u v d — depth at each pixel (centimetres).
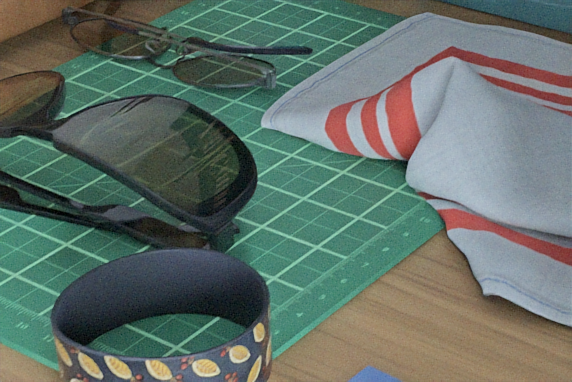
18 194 56.7
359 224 54.6
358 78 65.3
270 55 68.1
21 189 55.8
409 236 53.7
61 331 46.3
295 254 52.9
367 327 49.2
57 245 54.0
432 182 54.3
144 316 49.5
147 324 49.4
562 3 69.4
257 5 73.5
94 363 43.8
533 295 49.6
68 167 59.3
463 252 52.1
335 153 59.5
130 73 66.9
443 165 54.0
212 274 48.7
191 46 66.0
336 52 68.1
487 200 53.4
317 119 59.7
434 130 54.6
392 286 51.3
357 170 58.2
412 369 47.1
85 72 67.2
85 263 52.9
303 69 66.6
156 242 52.9
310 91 64.1
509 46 67.7
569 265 51.8
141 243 53.9
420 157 54.5
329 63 67.1
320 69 66.6
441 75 56.5
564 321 48.7
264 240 53.8
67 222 55.3
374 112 57.5
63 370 45.3
